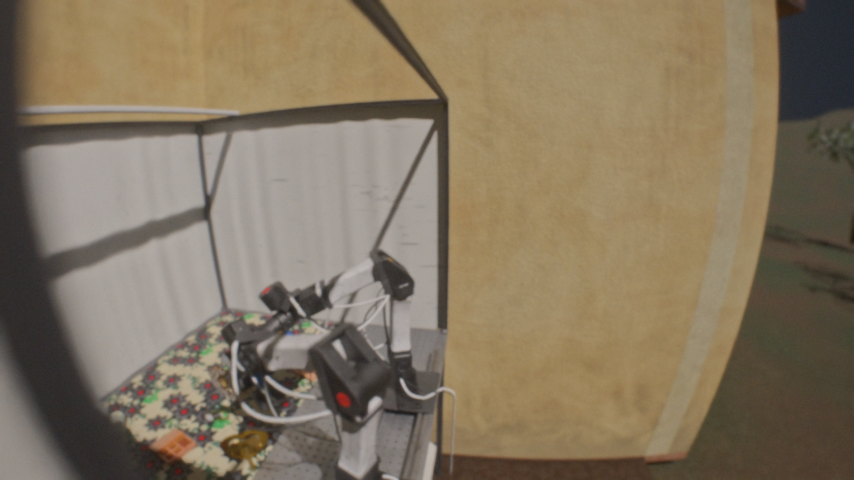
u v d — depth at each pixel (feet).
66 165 2.698
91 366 0.223
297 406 3.331
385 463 2.669
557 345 5.049
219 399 3.326
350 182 4.538
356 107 4.238
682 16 3.512
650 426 5.141
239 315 5.226
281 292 2.838
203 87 4.975
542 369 5.202
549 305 4.909
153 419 2.885
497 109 4.350
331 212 4.705
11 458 0.223
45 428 0.174
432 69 4.359
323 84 4.661
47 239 0.190
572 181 4.406
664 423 5.078
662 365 4.815
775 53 3.284
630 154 4.160
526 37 4.031
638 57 3.806
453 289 5.111
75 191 2.836
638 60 3.817
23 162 0.166
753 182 3.846
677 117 3.895
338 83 4.622
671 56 3.701
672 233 4.297
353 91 4.617
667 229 4.300
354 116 4.308
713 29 3.451
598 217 4.458
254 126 4.573
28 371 0.165
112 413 0.237
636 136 4.083
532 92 4.208
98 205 3.139
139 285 3.753
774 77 3.384
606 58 3.901
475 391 5.524
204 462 2.494
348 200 4.607
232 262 5.222
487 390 5.479
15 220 0.171
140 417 2.874
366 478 1.933
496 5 3.985
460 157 4.603
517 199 4.608
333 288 2.925
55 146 2.540
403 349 3.245
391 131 4.286
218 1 4.567
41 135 2.360
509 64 4.167
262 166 4.704
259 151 4.655
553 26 3.926
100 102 3.207
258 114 4.443
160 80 4.090
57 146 2.563
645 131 4.040
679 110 3.865
